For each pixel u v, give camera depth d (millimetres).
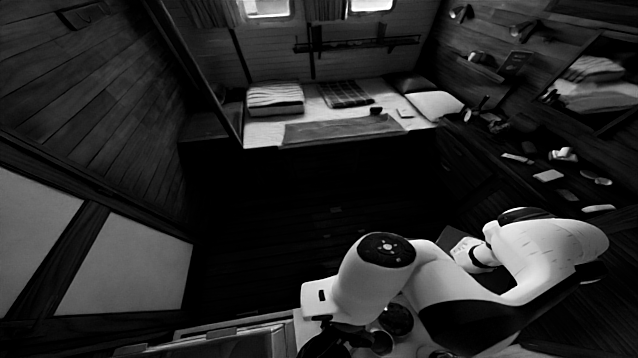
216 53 2094
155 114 1548
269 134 1830
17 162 731
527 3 1352
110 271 973
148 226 1257
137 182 1234
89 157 985
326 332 422
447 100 1892
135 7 1604
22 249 701
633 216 692
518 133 1458
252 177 2351
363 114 2005
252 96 1989
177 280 1396
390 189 2208
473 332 218
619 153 1111
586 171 1203
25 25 848
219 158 1992
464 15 1788
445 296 251
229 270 1681
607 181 1134
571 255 326
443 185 1801
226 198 2187
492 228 770
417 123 1881
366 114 2002
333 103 2070
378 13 2004
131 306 1035
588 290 842
